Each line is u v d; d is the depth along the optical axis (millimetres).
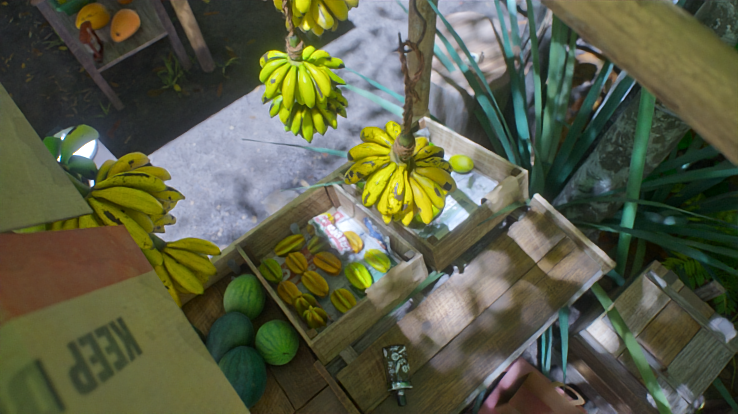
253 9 3295
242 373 1251
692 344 1652
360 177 792
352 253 1582
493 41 2265
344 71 3016
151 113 2911
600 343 1670
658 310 1710
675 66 297
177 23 3258
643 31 303
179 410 365
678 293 1723
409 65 1563
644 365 1527
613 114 2070
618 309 1716
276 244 1689
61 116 2924
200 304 1633
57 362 290
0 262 310
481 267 1448
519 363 1776
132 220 1021
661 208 2370
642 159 1580
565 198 2188
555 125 2411
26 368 270
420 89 1640
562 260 1450
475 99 2150
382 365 1328
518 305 1393
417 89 1641
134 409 320
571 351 1928
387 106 2238
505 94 2232
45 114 2935
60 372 286
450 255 1432
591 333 1682
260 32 3193
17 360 271
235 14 3279
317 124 1012
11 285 304
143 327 412
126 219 1010
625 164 1840
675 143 1703
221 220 2569
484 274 1438
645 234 1632
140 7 2865
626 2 306
